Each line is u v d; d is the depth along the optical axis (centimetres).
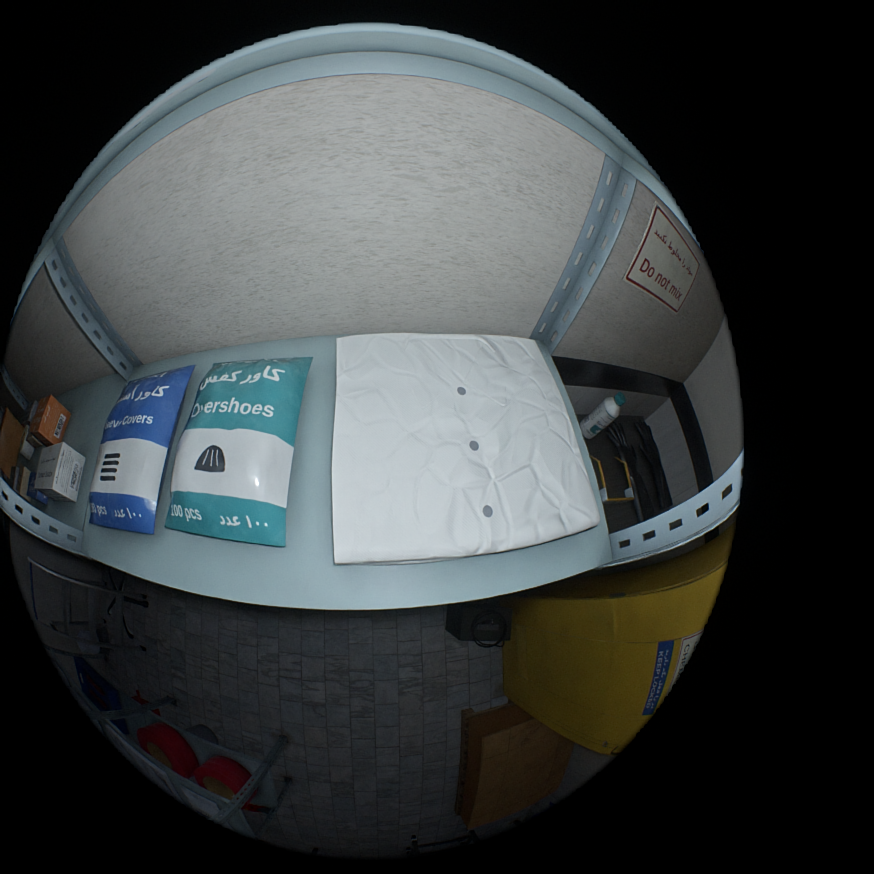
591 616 60.5
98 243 20.4
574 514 25.2
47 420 31.3
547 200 23.3
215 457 26.9
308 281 37.1
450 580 27.5
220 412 29.2
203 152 17.3
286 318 43.0
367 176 24.1
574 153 15.3
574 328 42.7
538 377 33.8
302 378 36.0
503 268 34.4
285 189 24.6
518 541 24.6
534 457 28.7
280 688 117.8
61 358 36.5
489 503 26.4
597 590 69.2
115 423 30.9
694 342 32.9
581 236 24.7
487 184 23.6
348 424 31.2
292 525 30.6
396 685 119.7
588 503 25.7
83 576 113.4
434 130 18.5
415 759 96.0
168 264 29.7
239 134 16.9
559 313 37.8
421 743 101.4
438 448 29.3
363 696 117.1
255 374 32.1
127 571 26.8
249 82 9.9
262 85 10.9
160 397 33.5
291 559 28.9
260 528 26.9
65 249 14.9
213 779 54.7
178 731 71.7
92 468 34.0
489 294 38.9
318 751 99.4
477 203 26.2
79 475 32.6
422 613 137.7
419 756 96.9
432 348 36.1
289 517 31.0
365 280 37.5
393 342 36.5
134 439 29.4
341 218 28.9
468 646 127.3
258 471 27.1
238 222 27.3
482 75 9.4
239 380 31.8
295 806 73.1
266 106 14.5
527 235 28.8
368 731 106.7
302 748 99.8
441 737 102.3
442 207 27.3
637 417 71.0
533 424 30.5
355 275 36.7
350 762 96.1
